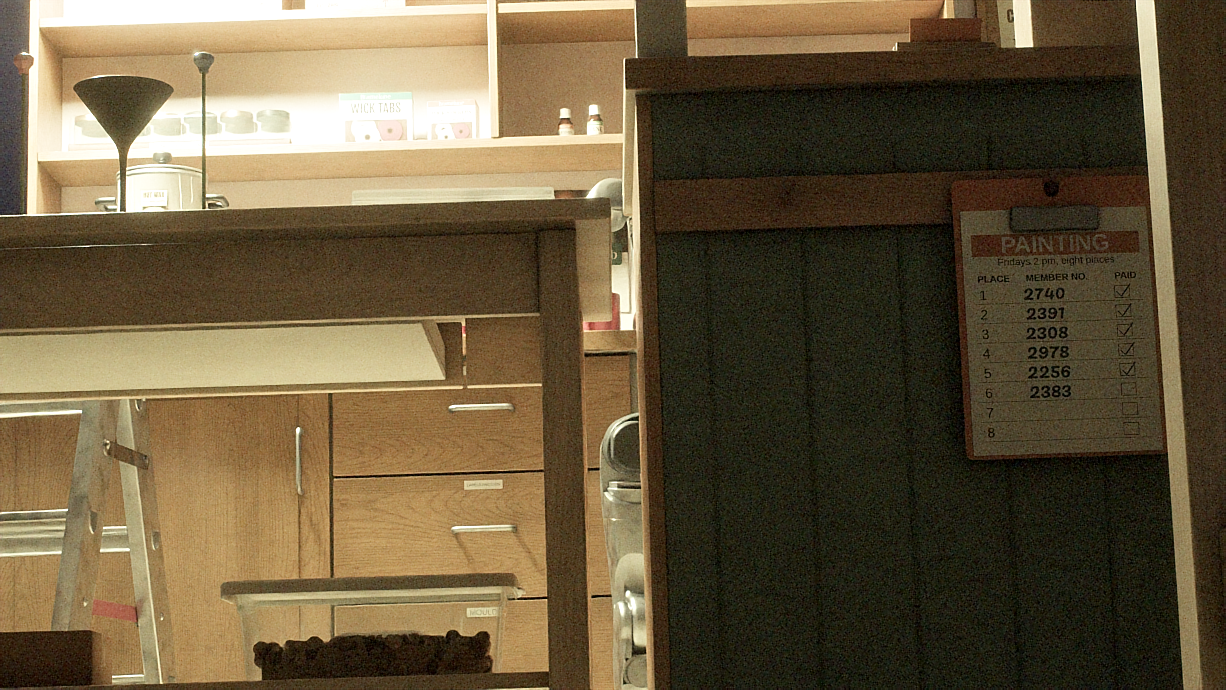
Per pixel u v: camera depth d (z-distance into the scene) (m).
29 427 4.512
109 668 3.013
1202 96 1.442
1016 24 3.067
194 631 4.450
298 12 5.031
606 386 4.534
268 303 2.811
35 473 4.497
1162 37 1.448
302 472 4.504
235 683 2.742
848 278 2.791
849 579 2.733
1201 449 1.406
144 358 3.081
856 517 2.745
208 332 2.919
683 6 2.843
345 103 5.070
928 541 2.741
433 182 5.207
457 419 4.522
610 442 4.263
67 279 2.814
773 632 2.722
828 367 2.774
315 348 3.050
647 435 2.760
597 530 4.489
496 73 5.007
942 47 2.886
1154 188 1.468
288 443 4.510
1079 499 2.750
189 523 4.483
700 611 2.726
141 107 2.859
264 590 2.875
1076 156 2.817
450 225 2.781
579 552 2.749
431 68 5.249
